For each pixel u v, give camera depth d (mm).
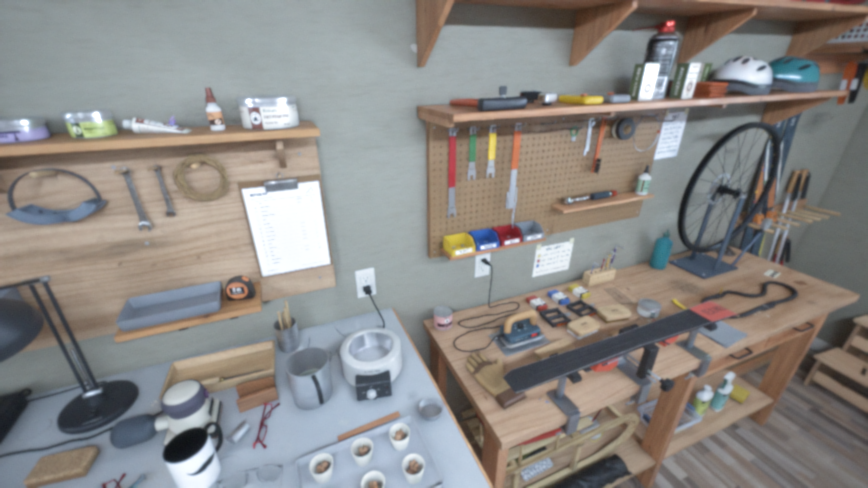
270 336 1306
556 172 1476
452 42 1142
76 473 853
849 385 2364
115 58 862
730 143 1874
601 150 1522
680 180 1839
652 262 1910
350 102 1097
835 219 2435
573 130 1425
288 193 1089
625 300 1654
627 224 1818
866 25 1638
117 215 953
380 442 931
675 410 1563
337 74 1053
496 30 1180
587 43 1240
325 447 923
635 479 1830
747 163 2000
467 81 1210
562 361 1106
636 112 1512
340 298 1354
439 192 1306
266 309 1258
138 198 947
